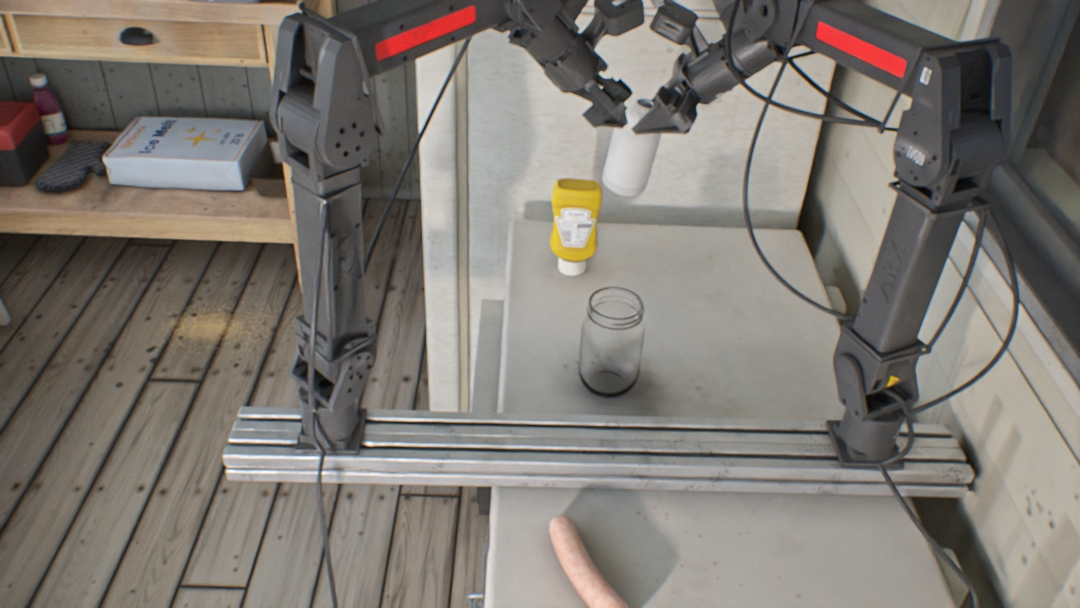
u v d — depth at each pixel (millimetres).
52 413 2318
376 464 1031
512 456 1037
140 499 2106
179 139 2761
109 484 2139
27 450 2216
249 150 2761
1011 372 1006
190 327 2609
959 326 1121
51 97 2854
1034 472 947
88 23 2298
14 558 1968
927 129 827
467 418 1083
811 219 1712
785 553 992
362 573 1965
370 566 1980
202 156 2687
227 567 1966
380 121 849
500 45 1436
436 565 1987
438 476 1043
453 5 877
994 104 834
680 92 1184
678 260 1438
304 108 831
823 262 1629
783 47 1071
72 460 2194
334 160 832
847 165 1522
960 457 1060
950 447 1073
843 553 995
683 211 1605
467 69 1525
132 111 3033
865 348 981
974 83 858
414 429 1066
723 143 1528
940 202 851
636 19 1043
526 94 1483
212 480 2158
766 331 1302
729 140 1525
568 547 955
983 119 846
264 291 2757
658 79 1465
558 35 1001
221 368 2474
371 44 826
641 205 1600
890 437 1023
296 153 871
